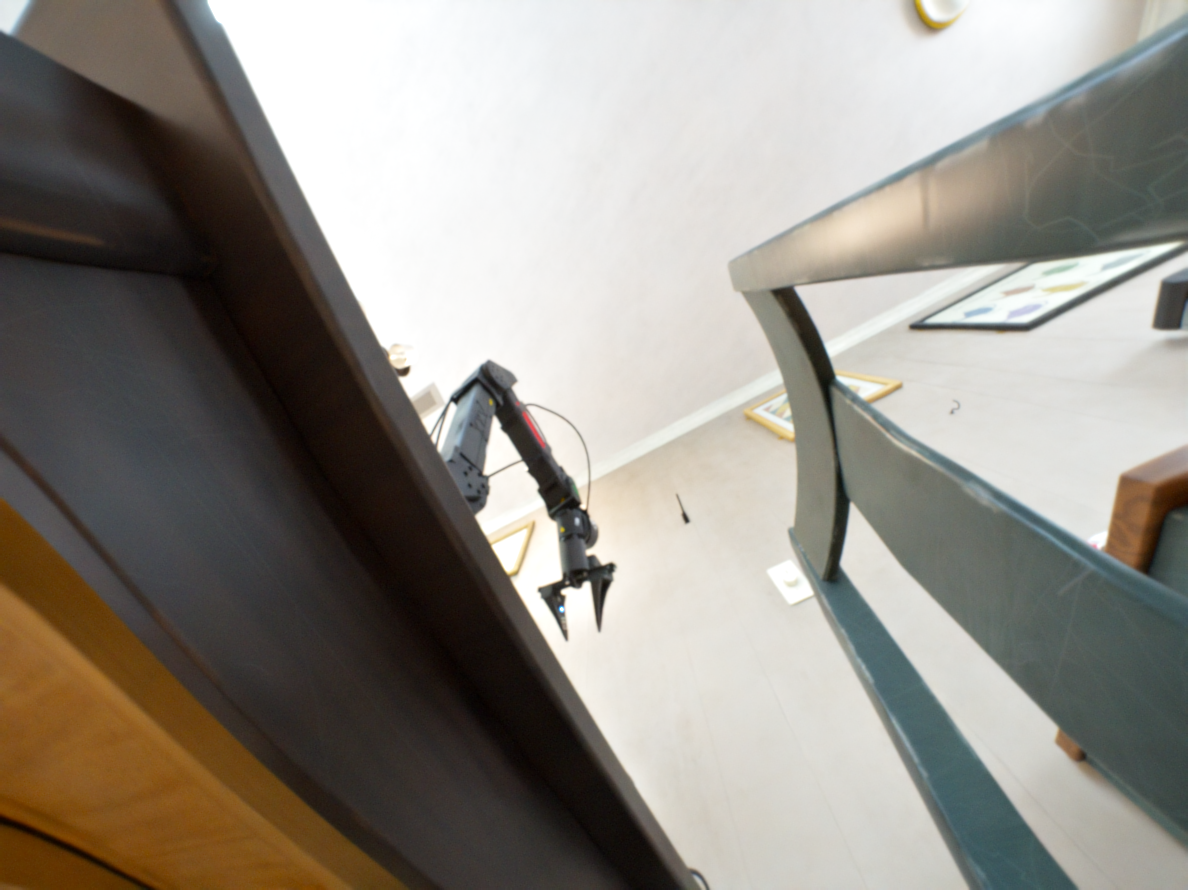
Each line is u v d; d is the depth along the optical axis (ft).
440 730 0.600
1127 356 2.305
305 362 0.496
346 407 0.520
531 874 0.668
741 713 1.886
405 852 0.452
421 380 6.123
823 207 5.005
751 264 0.824
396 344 4.768
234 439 0.430
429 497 0.575
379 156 4.926
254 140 0.421
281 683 0.390
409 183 5.055
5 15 4.268
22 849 0.649
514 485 6.795
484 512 7.028
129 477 0.309
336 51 4.439
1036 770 1.098
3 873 0.629
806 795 1.440
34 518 0.260
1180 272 2.088
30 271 0.276
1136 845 0.883
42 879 0.657
